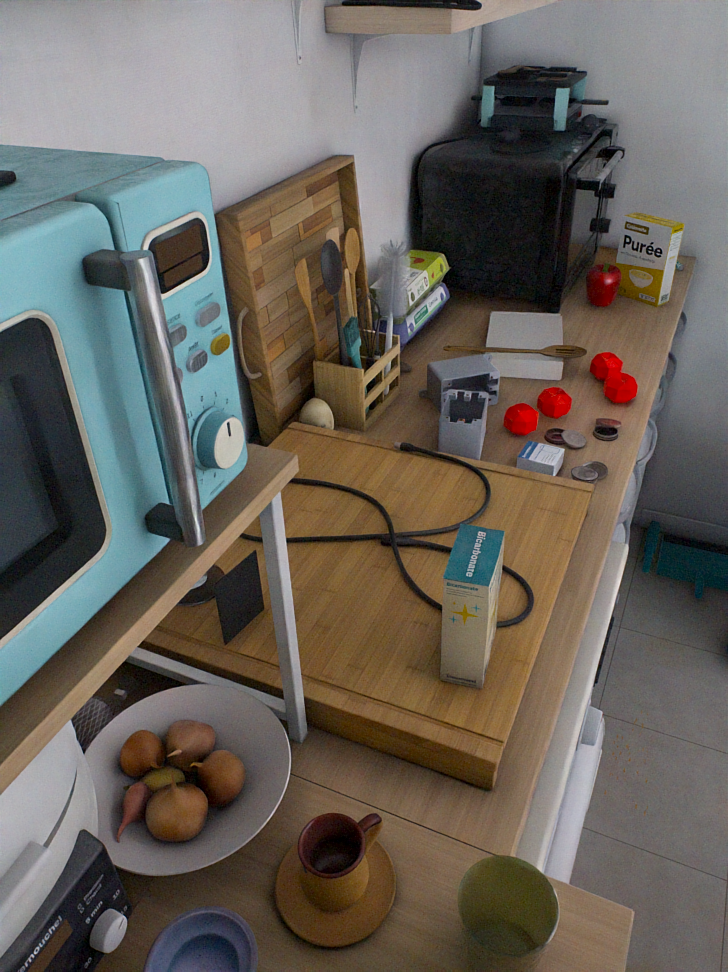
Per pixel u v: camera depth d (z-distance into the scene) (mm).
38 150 525
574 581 1048
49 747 568
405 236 1835
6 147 536
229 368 568
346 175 1427
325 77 1340
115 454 473
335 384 1356
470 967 658
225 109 1106
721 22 1790
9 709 450
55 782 562
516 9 1506
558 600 1019
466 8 1200
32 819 536
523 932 680
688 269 2006
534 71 1881
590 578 1052
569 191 1625
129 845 725
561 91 1794
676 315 1767
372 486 1156
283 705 835
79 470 451
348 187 1438
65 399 429
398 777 810
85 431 445
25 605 435
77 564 467
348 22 1282
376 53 1495
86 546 471
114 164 483
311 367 1447
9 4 760
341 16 1282
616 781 1819
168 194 465
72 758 593
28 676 446
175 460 471
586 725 1035
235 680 877
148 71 951
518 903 701
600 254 1977
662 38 1854
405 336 1614
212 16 1037
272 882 723
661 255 1749
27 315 389
